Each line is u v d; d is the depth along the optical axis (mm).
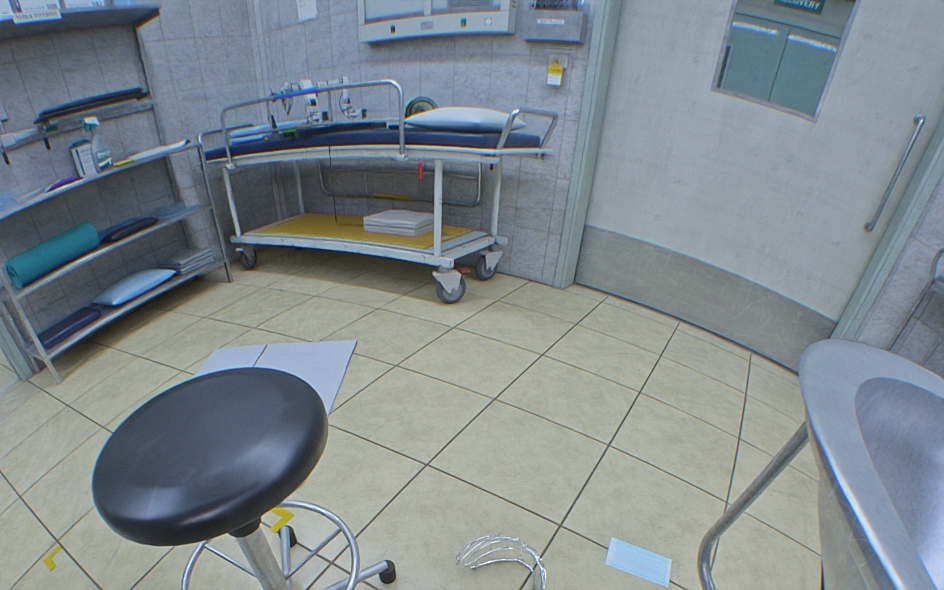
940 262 936
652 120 1295
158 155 1361
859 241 1180
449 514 1167
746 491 299
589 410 1454
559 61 1151
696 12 826
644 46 1034
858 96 763
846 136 902
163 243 1967
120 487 460
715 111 1125
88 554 1080
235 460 477
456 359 1611
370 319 1814
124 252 1803
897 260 1054
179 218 1681
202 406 540
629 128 1376
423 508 1176
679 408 1506
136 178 1571
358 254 2402
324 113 1390
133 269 1914
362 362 1591
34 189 1186
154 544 462
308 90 1189
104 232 1542
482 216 1987
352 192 2182
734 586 1067
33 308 1547
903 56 570
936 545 212
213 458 479
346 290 2029
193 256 1931
